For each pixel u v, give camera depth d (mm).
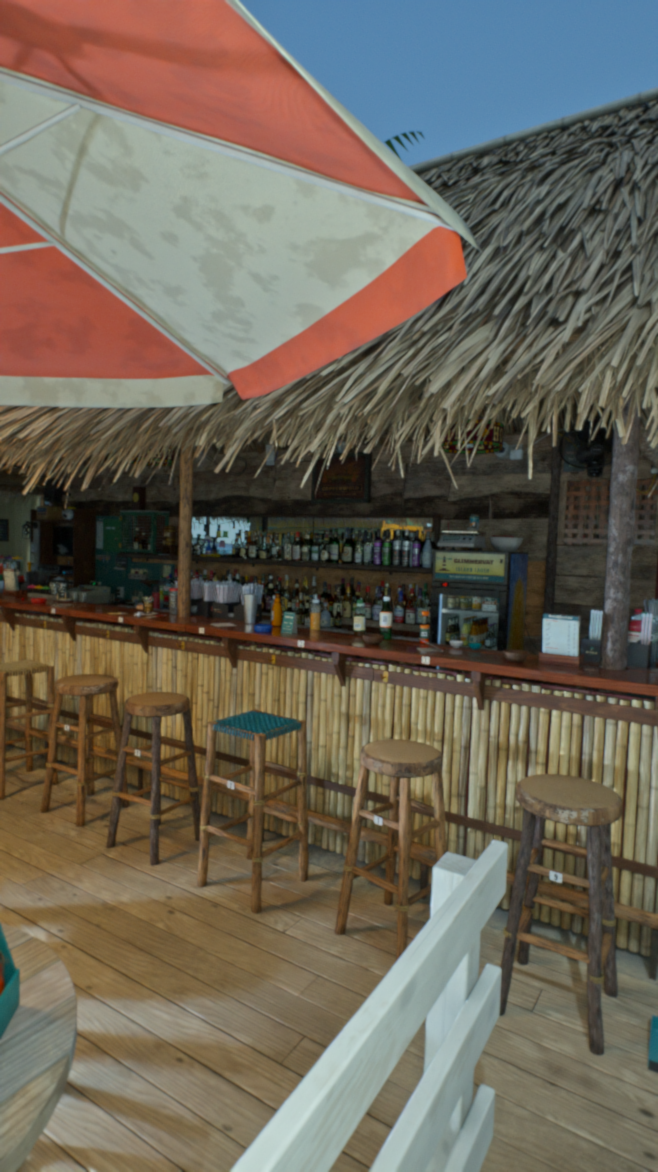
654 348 1677
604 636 2785
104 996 2317
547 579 4910
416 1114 738
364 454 5704
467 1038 865
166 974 2446
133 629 4253
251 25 575
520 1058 2096
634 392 1772
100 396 1971
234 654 3705
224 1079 1975
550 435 4945
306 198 1025
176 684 4018
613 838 2654
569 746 2756
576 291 1936
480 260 2360
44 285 1564
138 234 1269
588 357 1845
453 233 983
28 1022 1230
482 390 1864
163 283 1437
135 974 2440
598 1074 2041
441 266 1038
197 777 3799
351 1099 570
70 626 4476
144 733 4159
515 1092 1962
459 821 3011
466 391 1929
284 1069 2021
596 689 2778
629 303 1766
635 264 1892
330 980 2448
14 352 1808
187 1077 1978
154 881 3111
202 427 2594
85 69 840
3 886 3022
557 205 2495
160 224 1209
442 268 1038
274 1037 2151
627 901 2640
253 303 1364
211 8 575
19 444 3094
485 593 4506
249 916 2845
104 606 4651
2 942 1258
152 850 3263
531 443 1863
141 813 3878
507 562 4422
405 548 5373
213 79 717
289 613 3558
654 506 4599
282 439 2504
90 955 2549
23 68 951
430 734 3089
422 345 2044
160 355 1823
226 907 2915
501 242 2394
